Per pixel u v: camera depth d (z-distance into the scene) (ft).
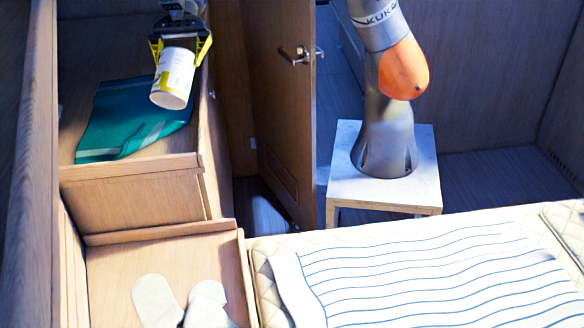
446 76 7.322
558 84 7.531
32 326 0.789
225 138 7.059
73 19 6.070
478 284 3.350
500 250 3.577
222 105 7.168
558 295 3.244
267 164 7.436
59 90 4.602
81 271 3.436
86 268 3.758
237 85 6.982
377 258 3.576
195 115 4.130
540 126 8.125
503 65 7.320
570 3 6.788
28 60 1.483
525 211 3.928
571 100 7.268
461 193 7.531
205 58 4.734
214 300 3.403
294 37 5.045
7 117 1.501
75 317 2.911
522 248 3.573
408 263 3.517
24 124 1.189
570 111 7.319
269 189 7.823
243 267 3.498
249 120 7.399
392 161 5.054
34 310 0.820
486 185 7.650
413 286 3.363
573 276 3.390
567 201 4.012
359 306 3.256
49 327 0.874
